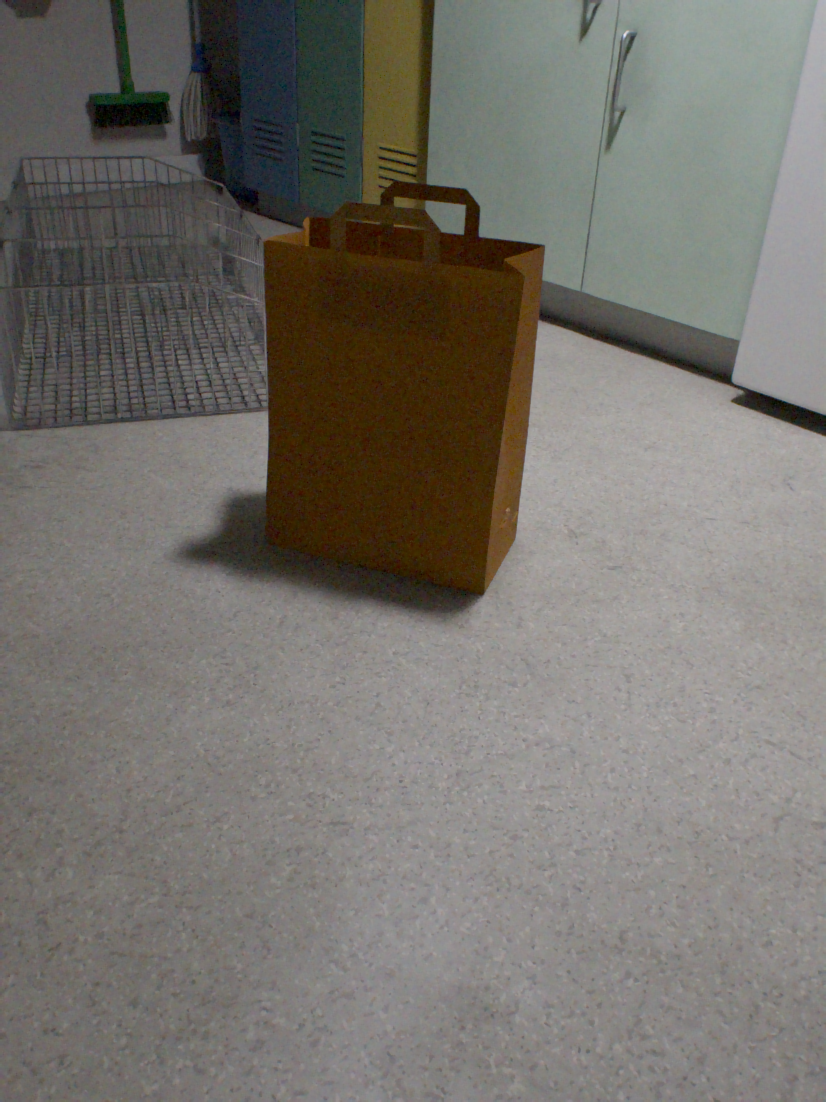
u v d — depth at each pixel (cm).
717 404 182.9
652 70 178.8
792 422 176.7
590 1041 71.7
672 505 146.5
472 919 80.6
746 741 101.0
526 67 200.0
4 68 296.3
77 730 98.5
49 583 121.5
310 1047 70.4
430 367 112.5
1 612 115.7
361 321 113.0
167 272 246.5
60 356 187.3
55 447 155.5
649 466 158.1
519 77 202.2
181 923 79.1
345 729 100.2
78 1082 67.6
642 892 83.7
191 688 104.9
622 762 97.6
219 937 78.1
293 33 262.1
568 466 156.9
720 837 89.5
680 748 99.7
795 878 85.7
